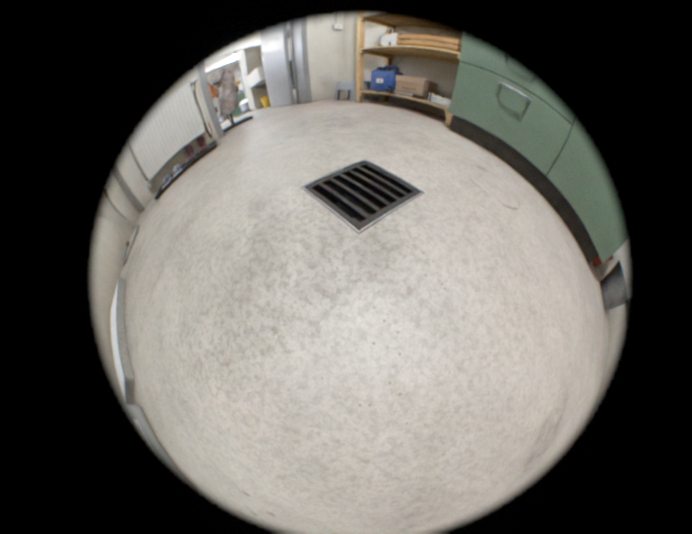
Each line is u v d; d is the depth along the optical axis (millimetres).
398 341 164
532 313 171
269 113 876
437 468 91
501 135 327
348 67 656
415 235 219
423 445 112
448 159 338
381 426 126
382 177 301
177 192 345
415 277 194
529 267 206
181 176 440
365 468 99
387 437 120
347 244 211
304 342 162
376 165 297
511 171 397
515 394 123
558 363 125
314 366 152
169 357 128
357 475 94
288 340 162
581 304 167
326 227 222
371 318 174
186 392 112
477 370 146
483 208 257
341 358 157
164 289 177
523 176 406
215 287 184
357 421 129
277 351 157
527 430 84
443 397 137
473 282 192
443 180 285
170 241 227
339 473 94
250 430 111
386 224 226
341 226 223
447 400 135
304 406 133
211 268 196
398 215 234
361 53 330
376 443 116
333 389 143
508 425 102
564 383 99
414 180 276
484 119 326
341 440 118
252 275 192
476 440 103
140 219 357
